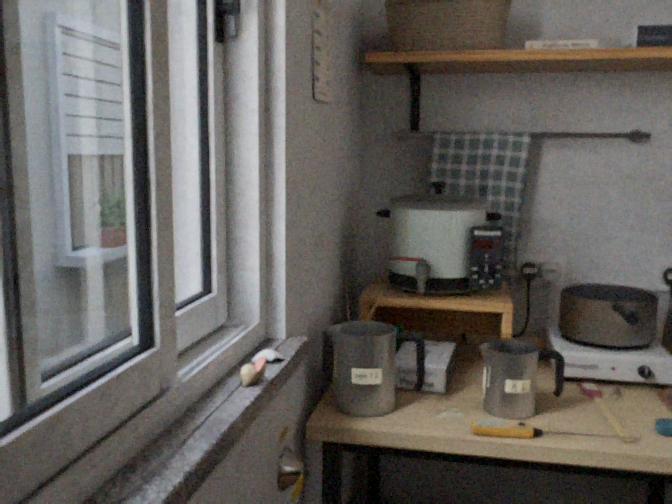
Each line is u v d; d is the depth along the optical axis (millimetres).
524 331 1547
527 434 1004
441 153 1516
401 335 1112
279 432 982
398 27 1382
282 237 969
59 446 503
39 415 488
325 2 1166
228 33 907
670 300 1496
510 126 1531
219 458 646
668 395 1176
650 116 1470
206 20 866
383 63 1377
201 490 689
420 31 1367
